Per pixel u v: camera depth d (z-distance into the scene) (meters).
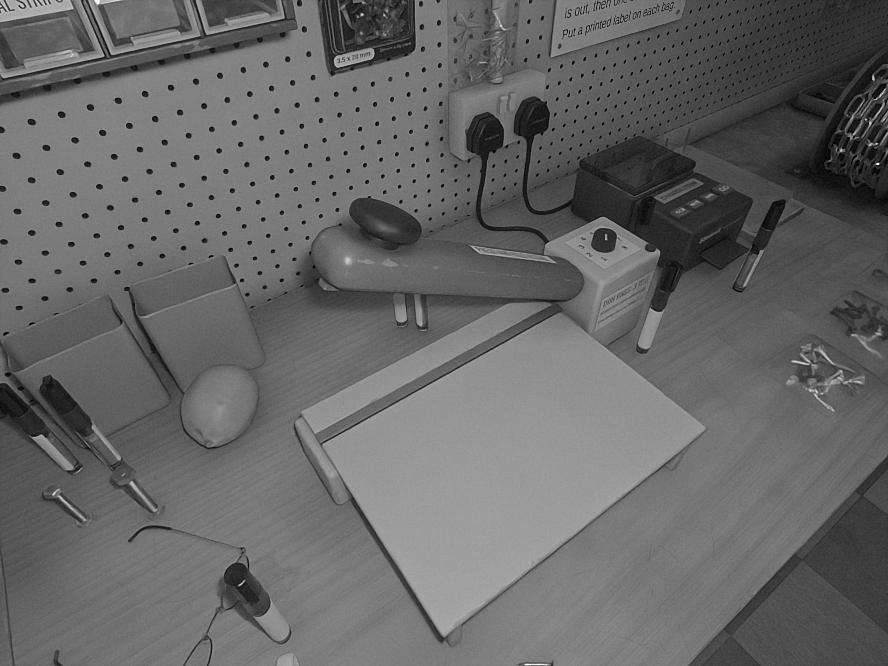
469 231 0.861
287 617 0.464
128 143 0.539
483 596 0.402
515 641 0.447
